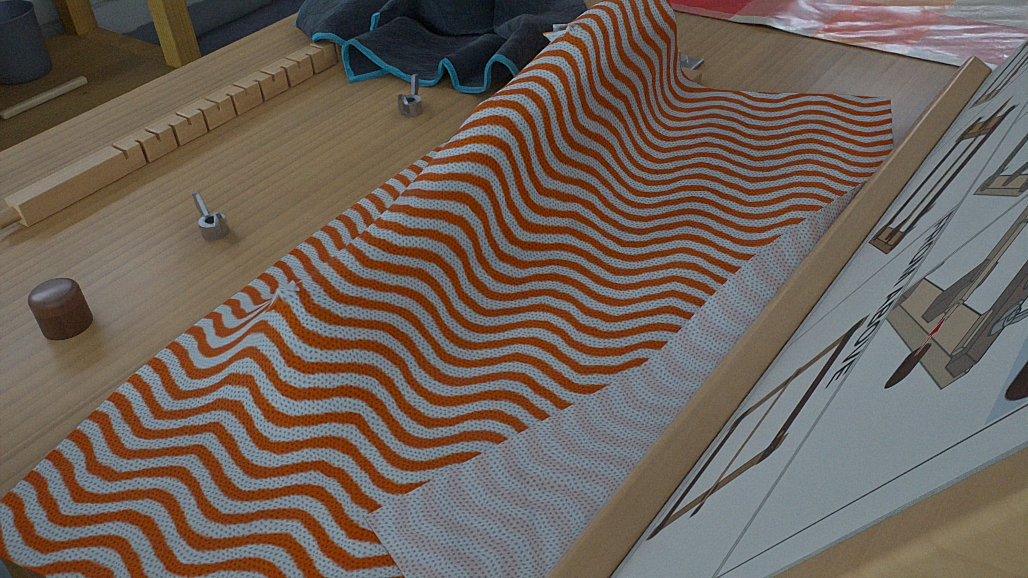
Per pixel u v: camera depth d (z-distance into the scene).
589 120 0.482
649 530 0.278
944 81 0.554
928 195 0.334
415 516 0.325
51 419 0.380
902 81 0.558
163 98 0.611
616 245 0.445
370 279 0.392
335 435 0.356
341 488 0.339
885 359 0.195
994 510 0.103
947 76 0.559
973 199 0.253
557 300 0.415
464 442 0.352
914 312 0.207
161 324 0.424
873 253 0.337
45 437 0.372
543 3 0.637
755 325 0.346
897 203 0.395
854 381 0.204
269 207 0.496
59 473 0.354
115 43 2.496
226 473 0.348
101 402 0.386
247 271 0.451
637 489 0.291
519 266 0.432
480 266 0.424
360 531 0.323
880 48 0.592
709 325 0.378
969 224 0.231
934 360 0.164
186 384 0.387
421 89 0.595
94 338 0.419
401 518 0.325
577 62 0.474
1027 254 0.167
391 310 0.391
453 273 0.416
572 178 0.468
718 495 0.232
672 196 0.475
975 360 0.145
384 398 0.367
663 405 0.356
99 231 0.489
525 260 0.435
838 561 0.129
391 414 0.363
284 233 0.475
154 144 0.542
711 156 0.502
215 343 0.398
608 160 0.490
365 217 0.479
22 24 2.264
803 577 0.136
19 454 0.365
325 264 0.395
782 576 0.145
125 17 2.745
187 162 0.541
